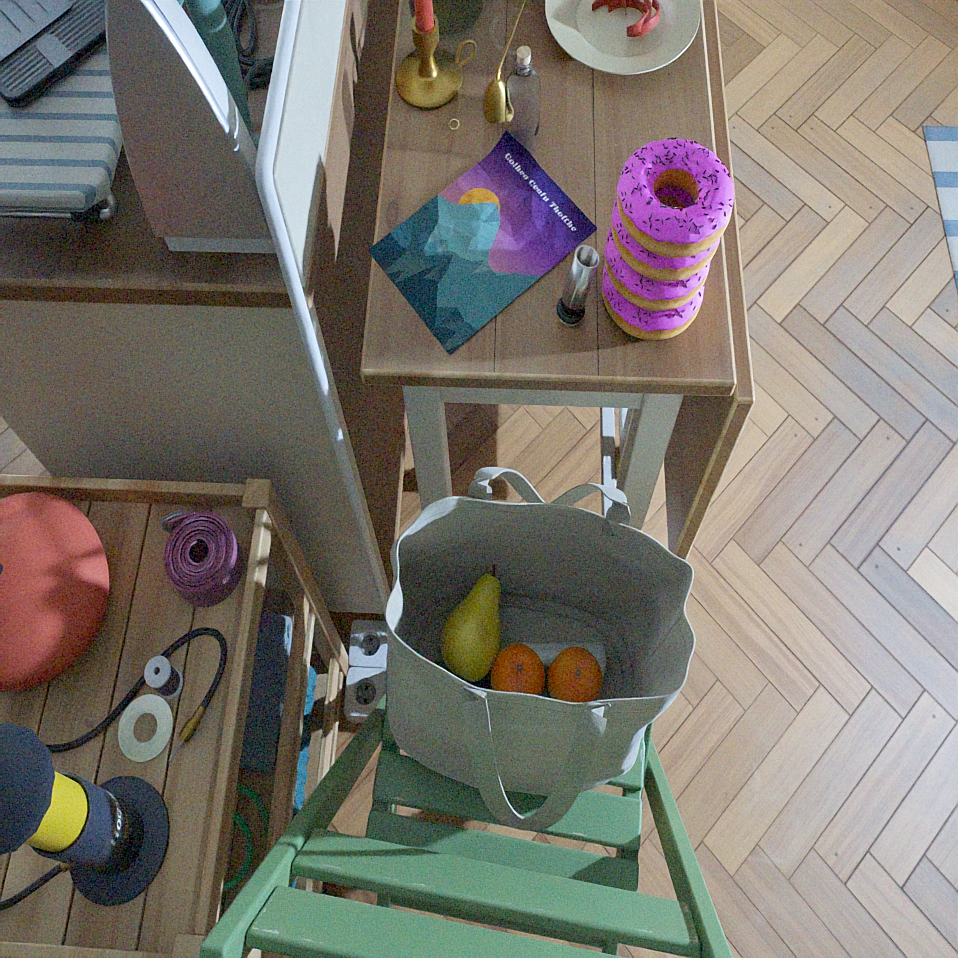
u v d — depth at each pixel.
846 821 1.377
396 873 0.751
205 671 0.916
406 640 1.013
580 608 1.022
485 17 1.040
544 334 0.861
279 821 1.053
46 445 1.035
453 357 0.855
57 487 0.975
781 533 1.570
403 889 0.735
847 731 1.431
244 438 0.994
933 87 1.977
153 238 0.783
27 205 0.697
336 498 1.104
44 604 0.861
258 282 0.760
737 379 0.864
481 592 0.945
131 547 0.975
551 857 0.936
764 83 2.001
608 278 0.847
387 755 0.983
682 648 0.789
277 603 1.221
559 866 0.932
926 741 1.420
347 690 1.445
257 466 1.047
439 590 1.016
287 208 0.688
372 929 0.659
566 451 1.650
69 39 0.739
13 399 0.954
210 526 0.938
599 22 1.023
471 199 0.929
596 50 0.994
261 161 0.639
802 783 1.402
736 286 0.908
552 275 0.889
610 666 0.983
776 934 1.318
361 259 1.061
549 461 1.643
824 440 1.640
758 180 1.890
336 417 0.907
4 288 0.777
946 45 2.027
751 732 1.436
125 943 0.817
